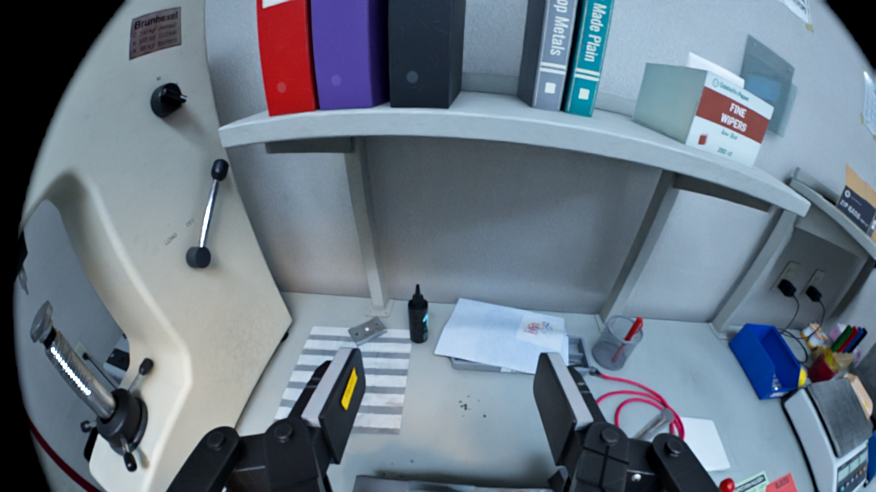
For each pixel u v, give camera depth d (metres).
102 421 0.221
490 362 0.575
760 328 0.641
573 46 0.241
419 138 0.500
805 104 0.336
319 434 0.072
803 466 0.410
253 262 0.472
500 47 0.391
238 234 0.424
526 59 0.310
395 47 0.183
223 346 0.406
